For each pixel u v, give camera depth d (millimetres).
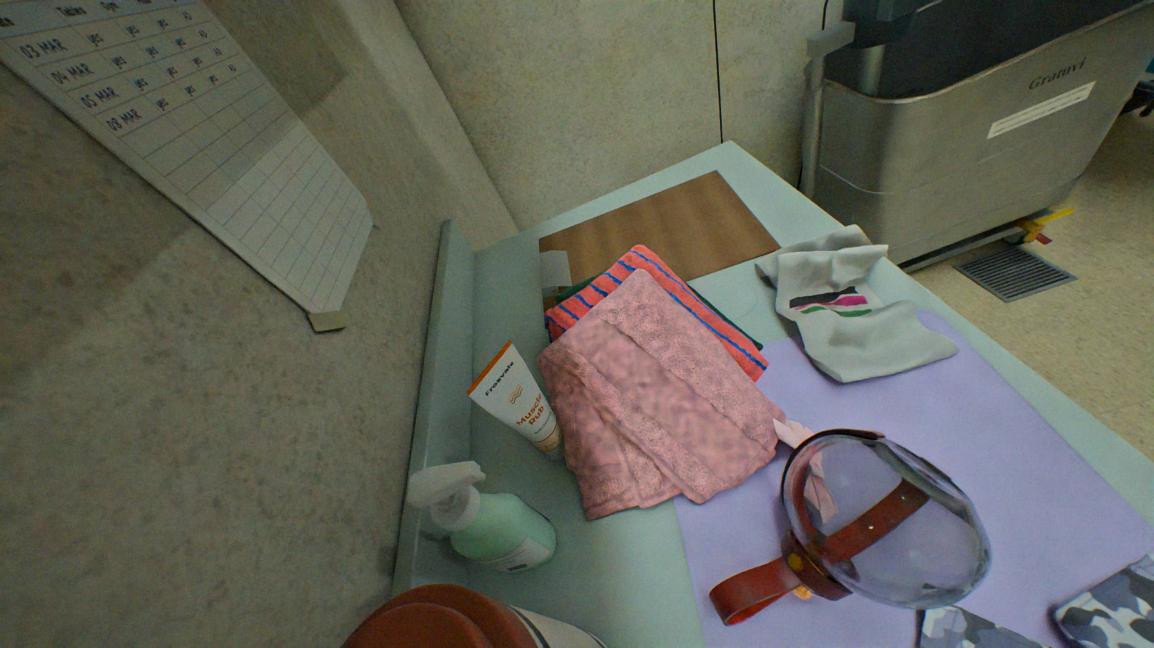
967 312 1246
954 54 1208
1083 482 257
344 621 262
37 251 186
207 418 229
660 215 613
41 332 177
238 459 237
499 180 1321
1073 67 869
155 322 222
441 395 442
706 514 325
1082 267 1208
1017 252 1307
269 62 408
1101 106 949
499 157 1269
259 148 343
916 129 919
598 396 367
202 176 280
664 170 699
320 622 247
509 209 1398
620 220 644
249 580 219
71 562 161
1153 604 214
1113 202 1301
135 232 229
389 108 680
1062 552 241
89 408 183
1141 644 204
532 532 316
